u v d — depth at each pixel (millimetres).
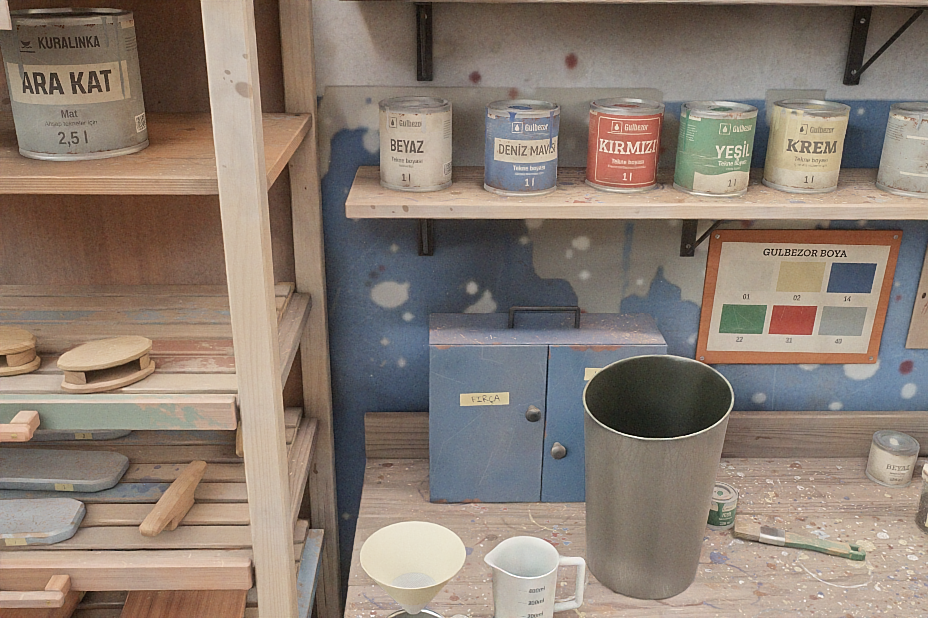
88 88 1060
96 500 1324
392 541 1124
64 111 1059
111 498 1325
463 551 1085
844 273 1592
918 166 1331
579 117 1483
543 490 1519
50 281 1516
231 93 935
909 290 1616
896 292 1617
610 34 1434
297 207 1452
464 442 1479
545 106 1349
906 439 1599
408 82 1455
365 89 1457
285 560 1162
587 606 1294
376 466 1631
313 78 1392
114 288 1456
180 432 1502
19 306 1381
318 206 1455
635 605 1297
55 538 1219
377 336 1625
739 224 1560
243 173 968
